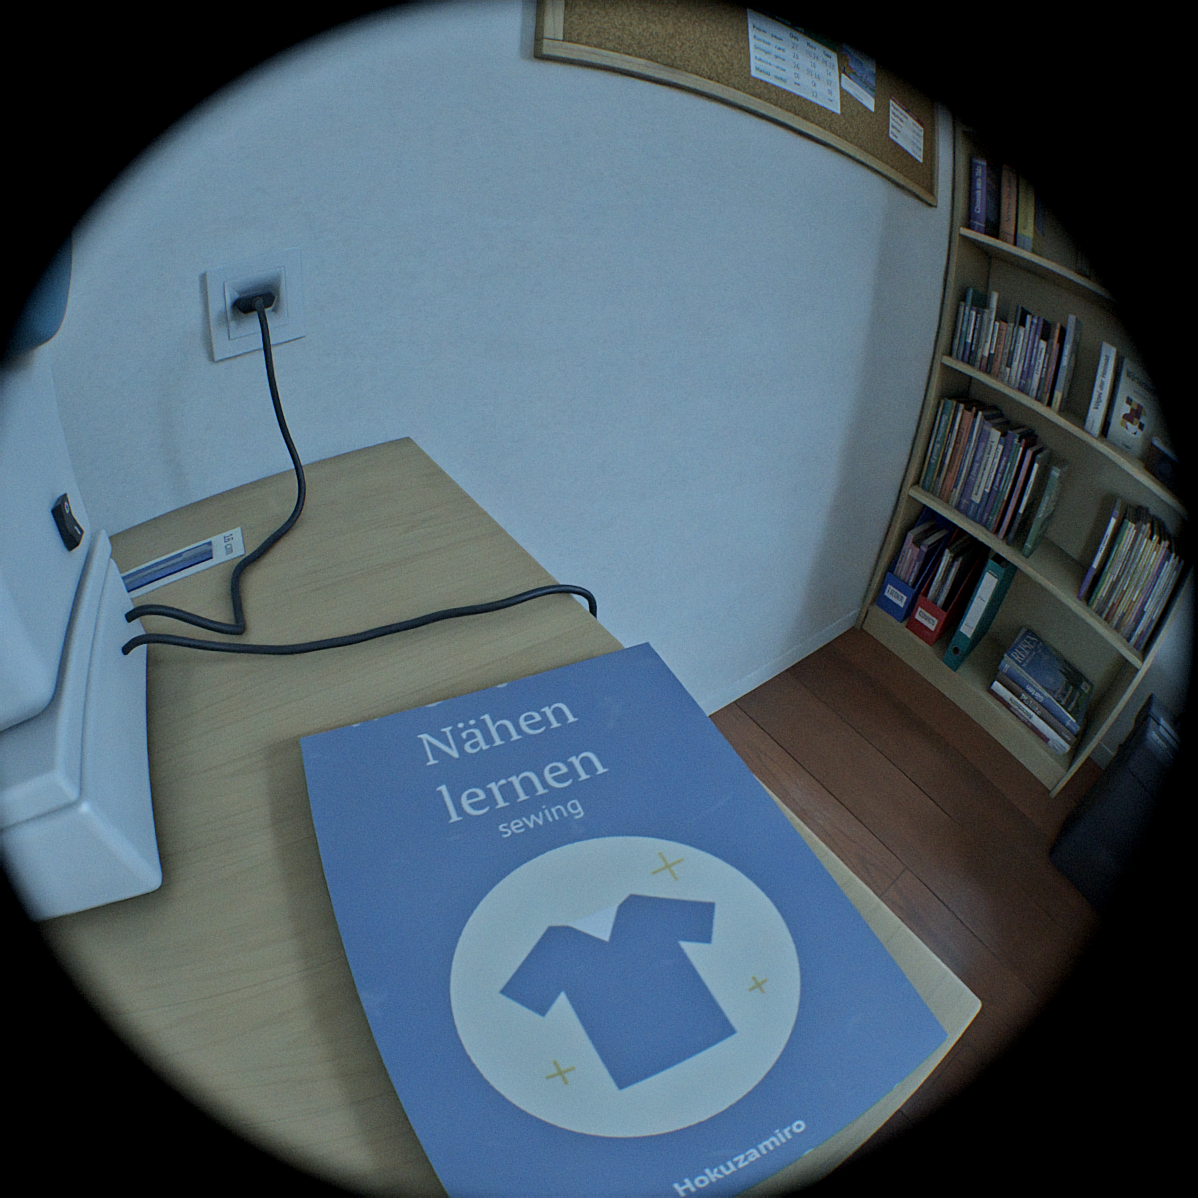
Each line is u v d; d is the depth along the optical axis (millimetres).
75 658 155
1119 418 714
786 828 199
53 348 267
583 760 225
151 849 165
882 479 1143
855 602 1419
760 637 1182
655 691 256
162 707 244
